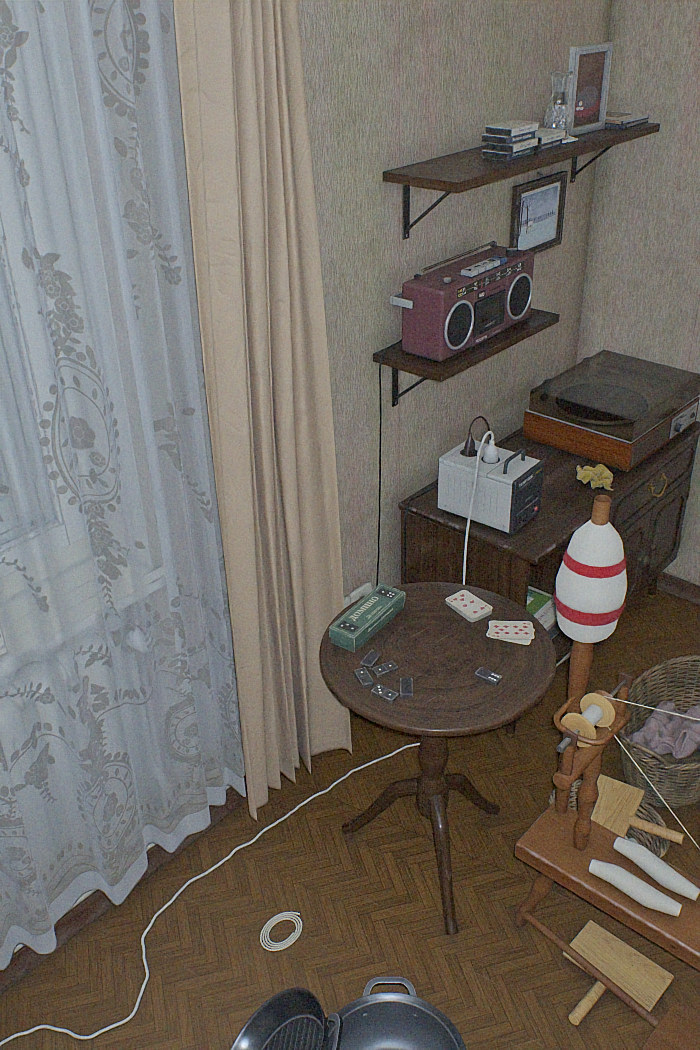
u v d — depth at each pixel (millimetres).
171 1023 1888
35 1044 1858
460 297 2093
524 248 2529
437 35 2005
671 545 2907
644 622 2957
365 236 2049
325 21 1763
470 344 2188
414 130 2052
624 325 2826
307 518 1948
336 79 1832
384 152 2004
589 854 1799
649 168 2580
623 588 1568
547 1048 1821
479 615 1957
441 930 2051
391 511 2485
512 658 1853
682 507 2850
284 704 2125
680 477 2747
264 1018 1819
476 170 2001
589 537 1533
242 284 1581
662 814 2304
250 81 1445
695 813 2303
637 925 1686
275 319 1696
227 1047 1843
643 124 2454
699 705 2544
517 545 2218
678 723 2409
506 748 2513
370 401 2259
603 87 2355
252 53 1425
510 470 2219
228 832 2301
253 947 2030
